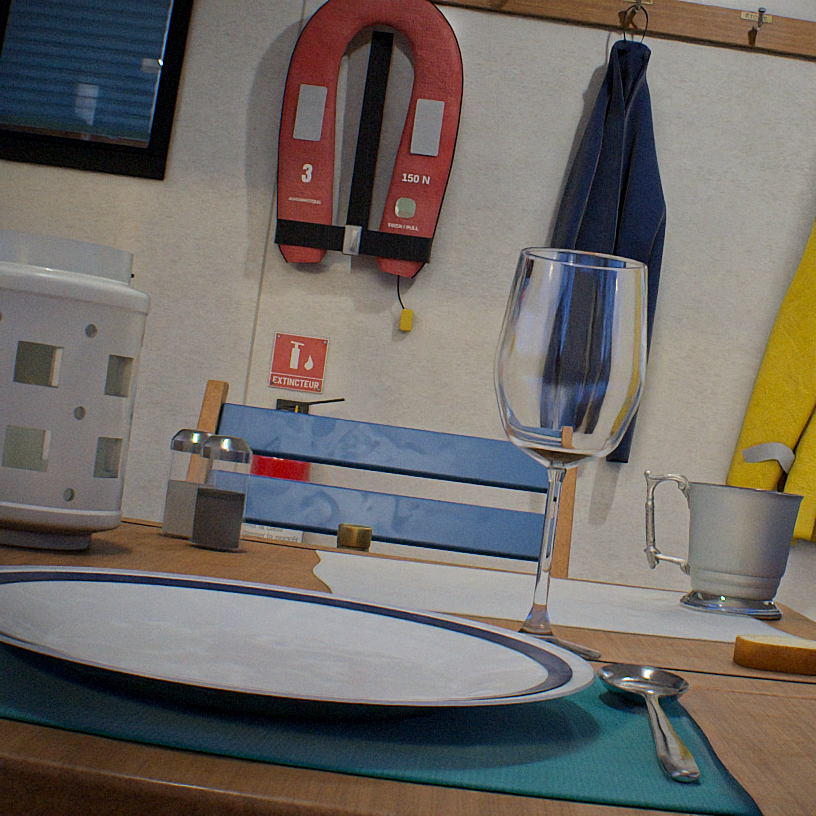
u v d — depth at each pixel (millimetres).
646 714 652
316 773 474
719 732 634
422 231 2913
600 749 567
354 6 2916
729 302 3014
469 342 2966
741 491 1102
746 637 859
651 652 855
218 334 2927
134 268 2923
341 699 490
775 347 2969
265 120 2968
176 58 2951
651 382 2989
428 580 1084
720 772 552
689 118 3037
